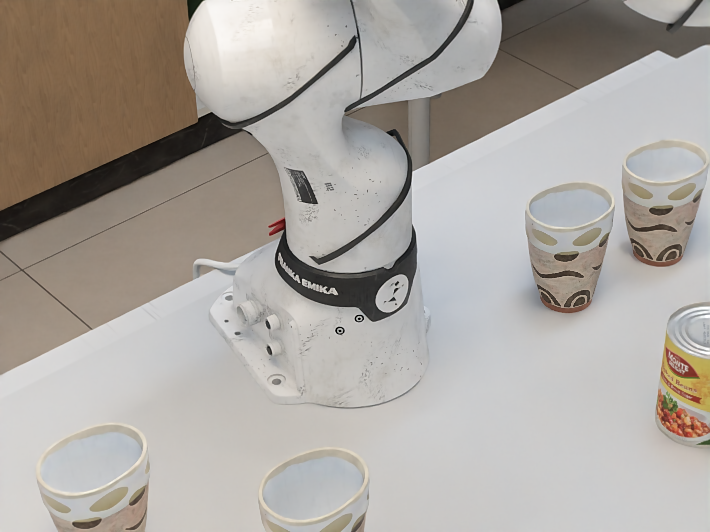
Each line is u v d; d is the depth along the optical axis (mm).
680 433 1348
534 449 1351
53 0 2647
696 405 1322
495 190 1665
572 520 1285
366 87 1219
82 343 1481
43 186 2819
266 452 1355
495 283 1537
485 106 3227
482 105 3230
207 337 1480
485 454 1348
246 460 1347
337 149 1251
